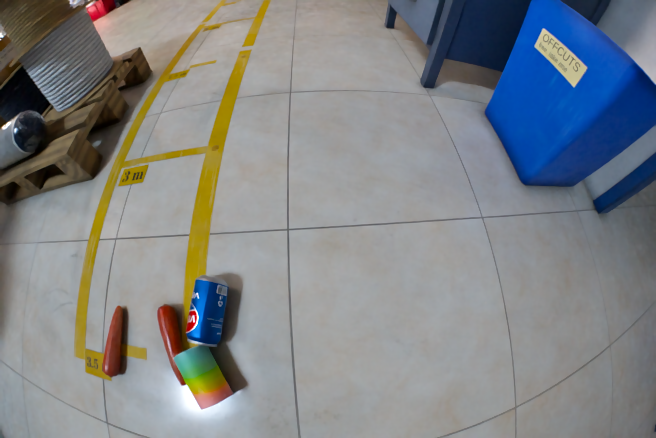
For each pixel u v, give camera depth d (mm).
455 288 448
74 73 433
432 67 641
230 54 800
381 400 360
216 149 575
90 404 291
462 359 388
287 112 637
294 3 1096
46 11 219
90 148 514
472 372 375
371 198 528
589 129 316
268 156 569
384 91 695
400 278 456
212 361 345
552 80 367
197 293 371
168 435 300
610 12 252
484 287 448
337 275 456
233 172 548
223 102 659
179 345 366
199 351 336
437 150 597
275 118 626
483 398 350
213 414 334
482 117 677
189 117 635
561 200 555
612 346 355
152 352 371
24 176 420
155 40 962
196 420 324
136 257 451
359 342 405
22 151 355
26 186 457
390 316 426
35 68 307
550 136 425
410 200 529
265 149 578
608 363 335
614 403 273
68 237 458
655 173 290
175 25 1047
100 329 373
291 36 864
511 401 340
